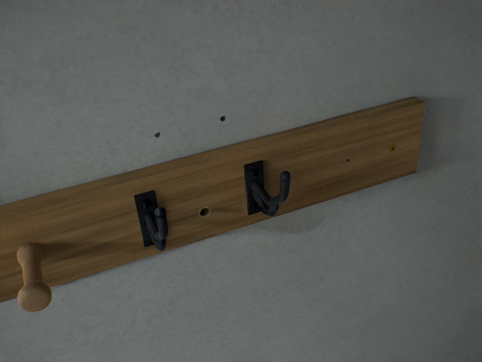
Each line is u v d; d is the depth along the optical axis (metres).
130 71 0.448
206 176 0.505
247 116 0.513
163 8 0.434
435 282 0.769
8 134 0.434
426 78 0.578
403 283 0.740
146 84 0.459
